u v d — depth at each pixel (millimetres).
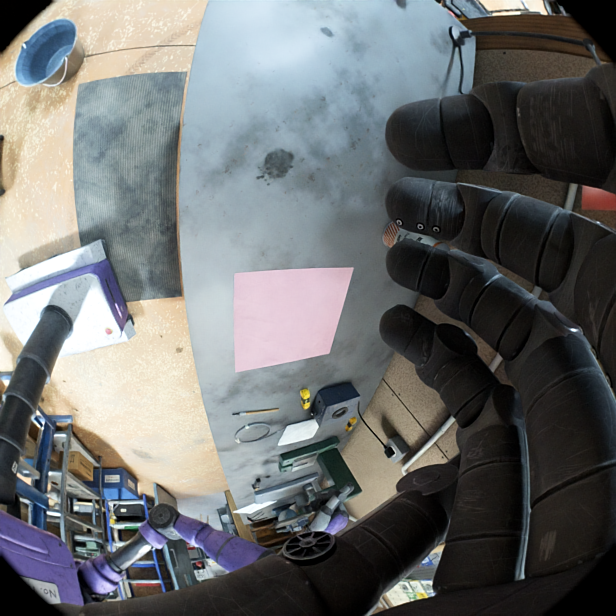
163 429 1848
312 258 505
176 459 2184
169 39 564
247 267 458
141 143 817
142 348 1377
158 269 1181
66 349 873
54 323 714
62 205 763
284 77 290
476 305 84
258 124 324
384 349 812
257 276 476
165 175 954
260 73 273
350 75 317
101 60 471
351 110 360
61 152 629
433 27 270
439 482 74
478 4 499
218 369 562
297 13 217
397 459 789
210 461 2444
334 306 603
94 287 825
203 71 240
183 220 362
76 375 1227
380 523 61
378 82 338
